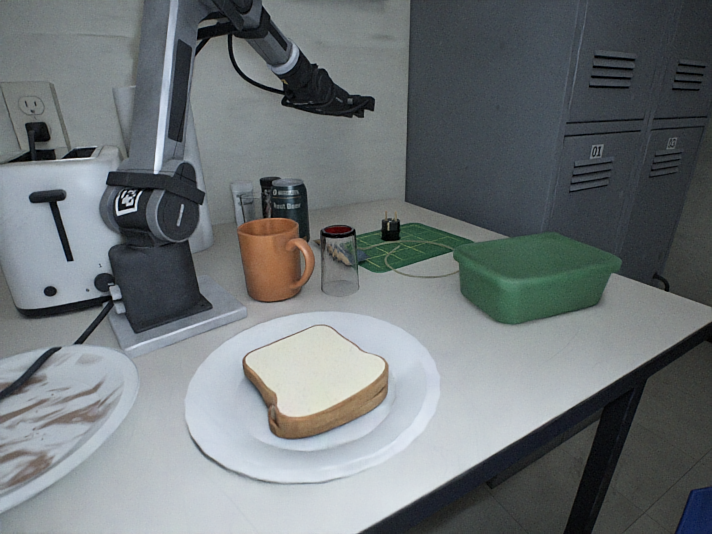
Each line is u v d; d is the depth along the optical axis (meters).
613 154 0.783
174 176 0.411
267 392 0.317
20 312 0.481
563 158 0.708
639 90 0.755
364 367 0.344
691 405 1.320
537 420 0.320
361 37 0.910
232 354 0.393
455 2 0.815
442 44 0.873
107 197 0.426
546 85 0.677
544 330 0.446
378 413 0.330
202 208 0.697
